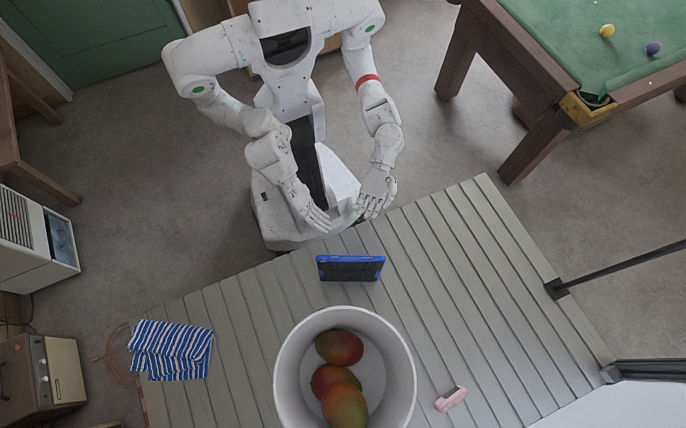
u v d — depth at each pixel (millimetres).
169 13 2292
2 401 1402
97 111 2378
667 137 2262
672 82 1369
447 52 2095
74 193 2136
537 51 1420
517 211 2066
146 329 1102
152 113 2368
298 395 977
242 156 2229
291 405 839
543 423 982
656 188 2119
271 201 1684
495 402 1036
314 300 1155
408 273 1188
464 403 1046
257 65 842
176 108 2383
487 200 1303
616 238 1997
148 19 2280
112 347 1789
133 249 1993
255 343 1105
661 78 1360
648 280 1902
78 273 1941
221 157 2228
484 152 2227
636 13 1566
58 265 1755
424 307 1144
